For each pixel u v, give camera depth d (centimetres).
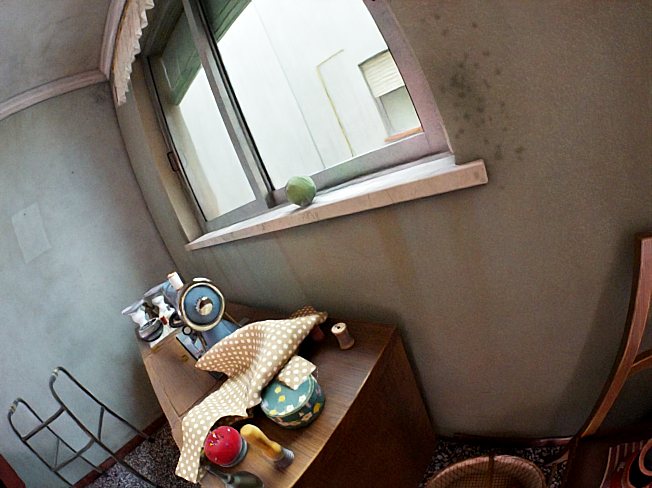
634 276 14.9
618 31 8.8
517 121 24.2
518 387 39.0
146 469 66.2
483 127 27.3
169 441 92.0
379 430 34.9
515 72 21.5
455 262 37.9
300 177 50.5
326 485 22.7
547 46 17.2
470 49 23.4
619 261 19.6
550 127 21.7
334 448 25.5
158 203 118.3
